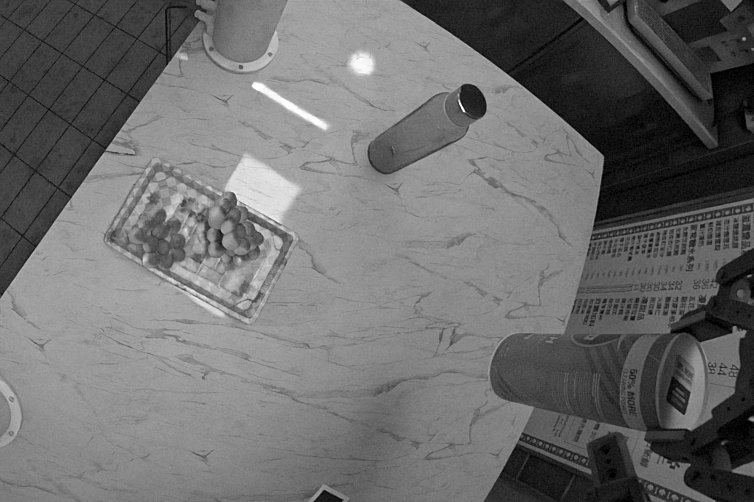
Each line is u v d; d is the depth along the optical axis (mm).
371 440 452
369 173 588
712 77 535
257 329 524
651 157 713
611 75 690
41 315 541
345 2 691
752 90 406
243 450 464
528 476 529
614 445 94
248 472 451
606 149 856
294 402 484
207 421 483
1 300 549
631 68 626
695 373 99
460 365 476
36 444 476
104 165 611
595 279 701
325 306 528
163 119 631
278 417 478
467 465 413
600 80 728
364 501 416
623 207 741
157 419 487
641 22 545
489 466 404
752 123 380
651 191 652
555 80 853
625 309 553
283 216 575
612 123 784
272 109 629
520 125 598
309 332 517
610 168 869
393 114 618
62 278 558
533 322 481
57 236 579
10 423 478
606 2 599
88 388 505
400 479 422
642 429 106
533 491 488
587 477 389
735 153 417
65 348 525
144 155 614
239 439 471
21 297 550
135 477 456
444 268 531
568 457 465
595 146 888
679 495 217
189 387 501
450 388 465
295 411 479
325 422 470
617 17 606
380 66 647
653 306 477
